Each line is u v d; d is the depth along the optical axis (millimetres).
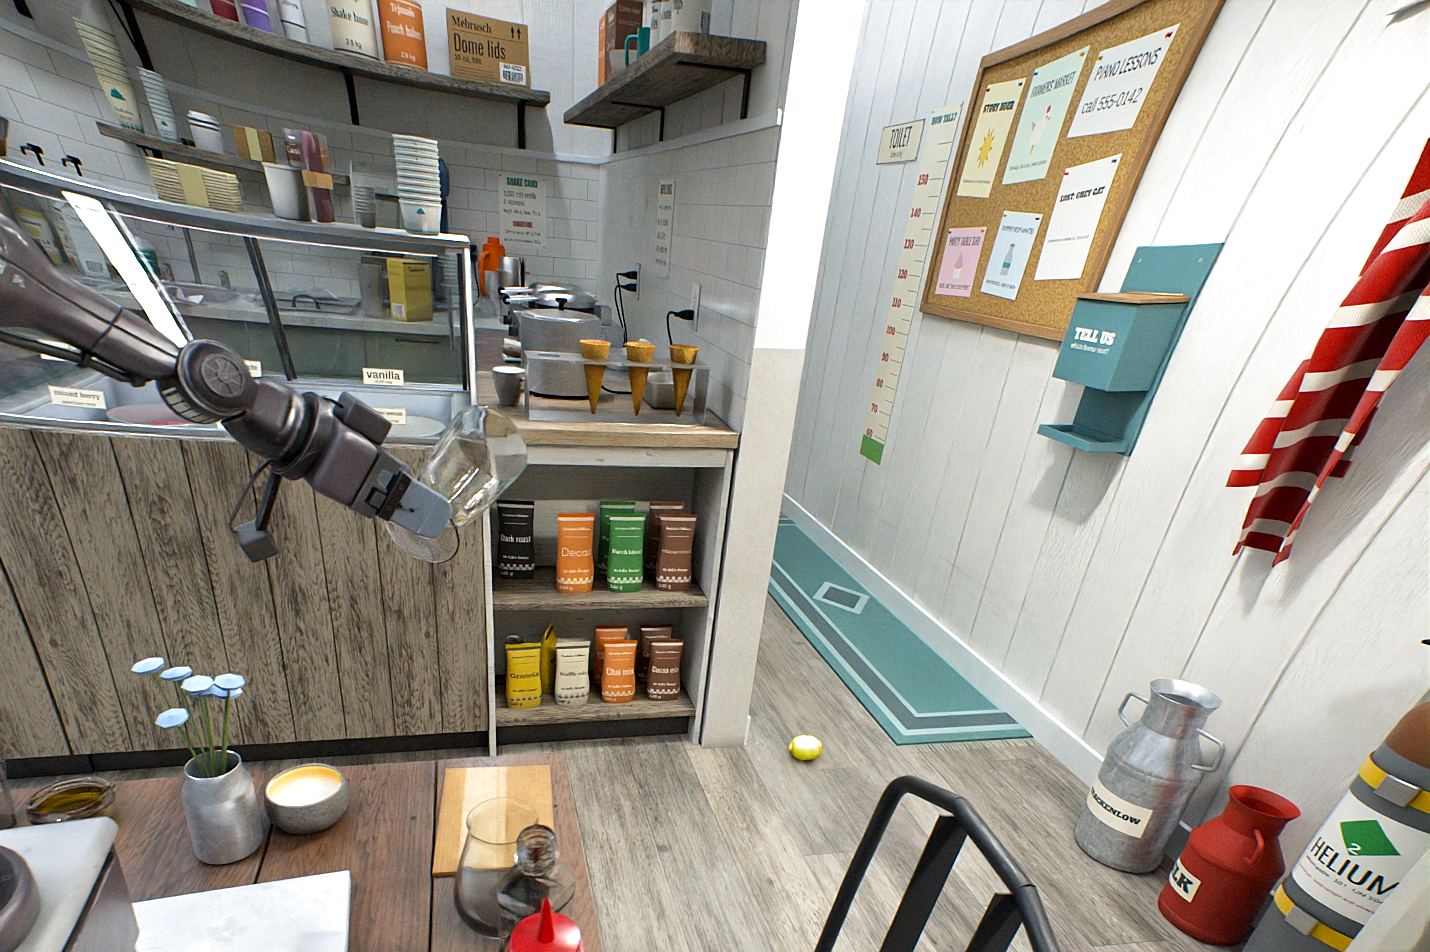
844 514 3844
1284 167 1929
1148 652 2196
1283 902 1661
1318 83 1909
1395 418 1714
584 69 3531
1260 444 1775
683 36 1739
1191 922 1895
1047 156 2524
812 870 1989
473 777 967
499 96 3346
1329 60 1905
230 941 718
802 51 1646
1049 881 2026
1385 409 1727
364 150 3496
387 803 921
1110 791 2039
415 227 1862
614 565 2167
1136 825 2014
